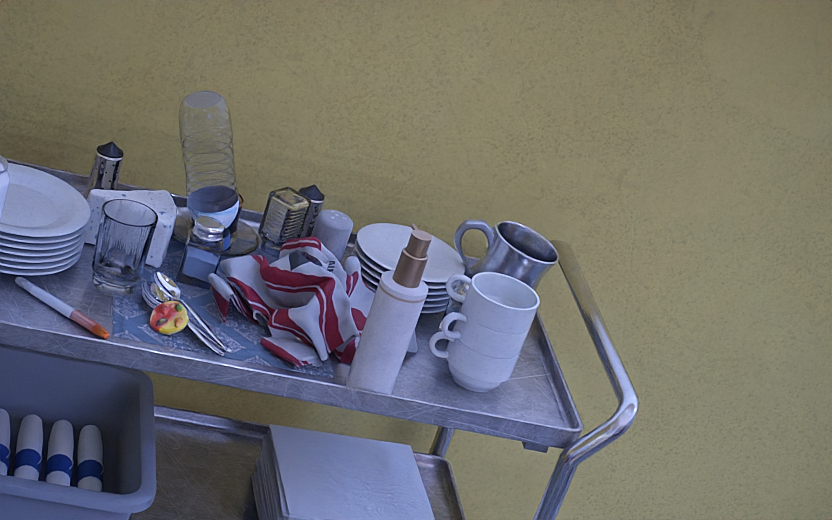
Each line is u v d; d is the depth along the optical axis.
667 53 2.474
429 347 2.266
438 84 2.450
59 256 2.114
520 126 2.497
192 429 2.542
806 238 2.646
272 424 2.675
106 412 2.451
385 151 2.487
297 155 2.472
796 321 2.714
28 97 2.379
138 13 2.345
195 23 2.362
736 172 2.577
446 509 2.559
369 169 2.497
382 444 2.488
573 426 2.190
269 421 2.672
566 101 2.488
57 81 2.374
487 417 2.128
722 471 2.831
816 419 2.807
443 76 2.445
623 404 2.145
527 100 2.479
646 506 2.843
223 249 2.270
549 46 2.445
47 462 2.328
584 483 2.805
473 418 2.126
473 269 2.357
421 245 2.036
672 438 2.787
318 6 2.373
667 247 2.621
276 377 2.062
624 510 2.841
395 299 2.050
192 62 2.387
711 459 2.816
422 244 2.036
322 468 2.391
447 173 2.516
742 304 2.686
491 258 2.330
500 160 2.518
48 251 2.100
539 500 2.809
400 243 2.372
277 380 2.064
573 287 2.387
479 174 2.524
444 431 2.628
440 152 2.499
